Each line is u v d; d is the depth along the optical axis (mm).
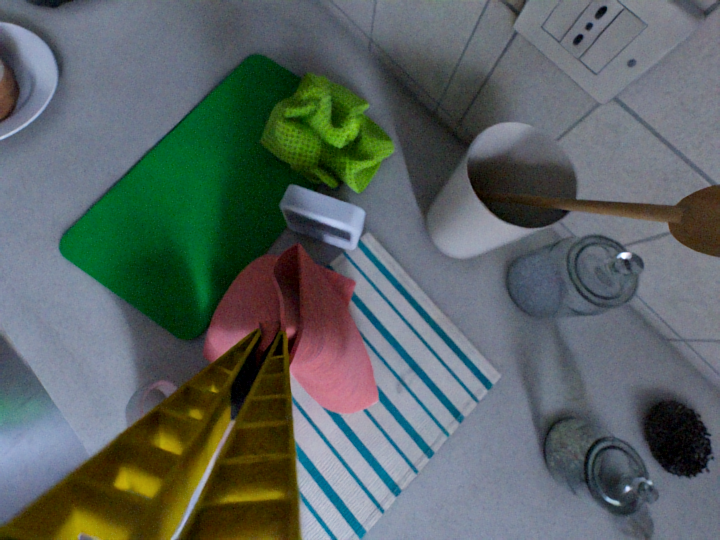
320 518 308
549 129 338
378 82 459
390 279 378
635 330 399
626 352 390
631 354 390
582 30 253
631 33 232
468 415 351
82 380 322
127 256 354
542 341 382
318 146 371
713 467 364
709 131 241
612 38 242
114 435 312
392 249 394
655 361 391
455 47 361
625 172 308
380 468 325
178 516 68
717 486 359
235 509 59
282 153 368
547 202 281
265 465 70
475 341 374
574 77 280
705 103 233
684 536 342
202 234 369
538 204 290
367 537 312
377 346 356
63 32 426
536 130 292
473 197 269
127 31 437
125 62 424
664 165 279
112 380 324
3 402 423
